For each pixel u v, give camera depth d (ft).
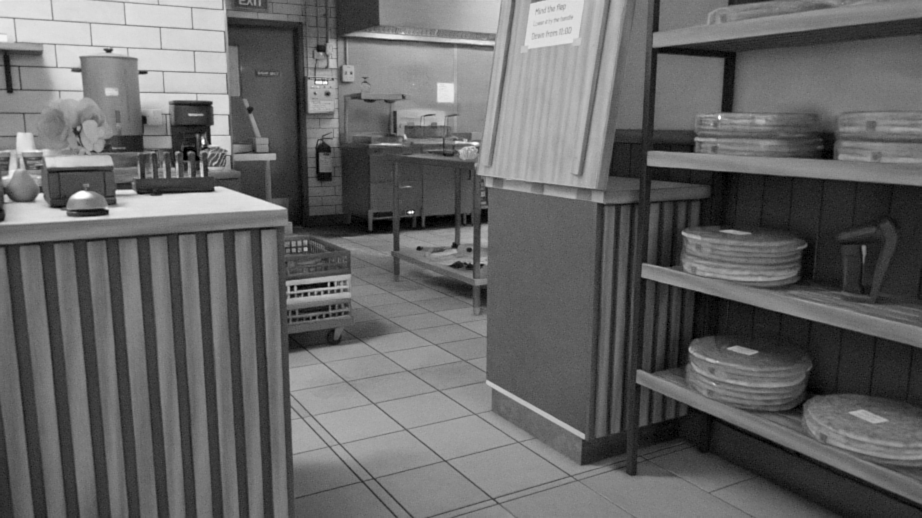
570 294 8.083
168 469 5.780
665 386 7.404
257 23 24.450
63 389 5.364
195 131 11.733
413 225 25.961
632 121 9.185
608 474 8.012
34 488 5.372
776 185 7.494
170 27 11.962
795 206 7.330
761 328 7.802
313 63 25.607
